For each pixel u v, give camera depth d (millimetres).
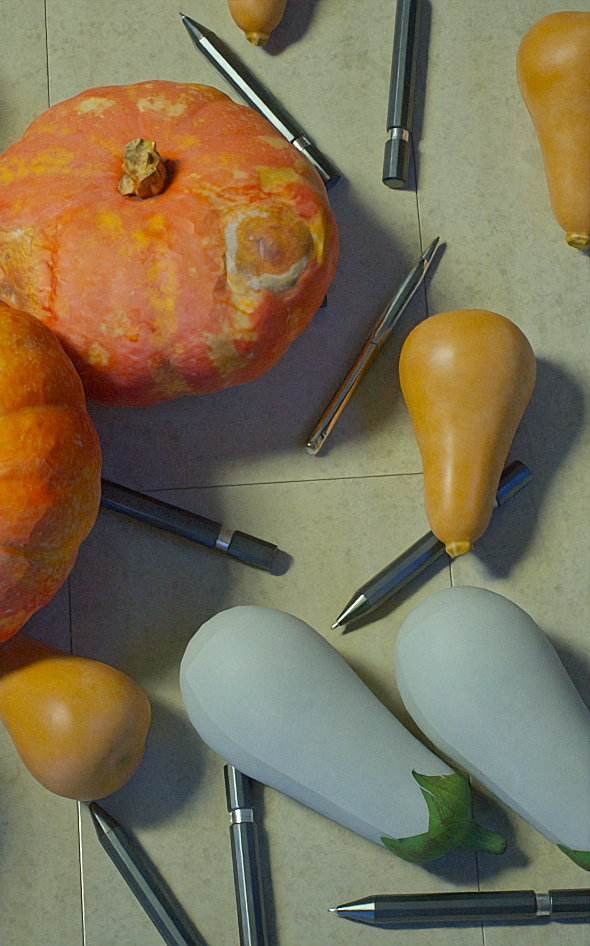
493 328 1290
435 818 1224
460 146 1391
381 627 1306
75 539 1219
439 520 1284
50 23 1414
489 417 1285
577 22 1343
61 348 1233
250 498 1327
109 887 1263
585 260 1370
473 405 1283
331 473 1332
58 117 1303
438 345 1288
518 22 1415
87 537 1320
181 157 1276
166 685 1296
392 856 1269
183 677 1241
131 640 1303
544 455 1335
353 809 1227
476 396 1283
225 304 1245
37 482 1192
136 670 1298
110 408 1342
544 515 1325
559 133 1348
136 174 1255
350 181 1384
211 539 1305
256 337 1253
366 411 1342
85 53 1408
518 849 1270
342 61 1407
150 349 1245
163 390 1269
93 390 1266
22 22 1414
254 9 1385
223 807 1276
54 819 1274
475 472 1283
